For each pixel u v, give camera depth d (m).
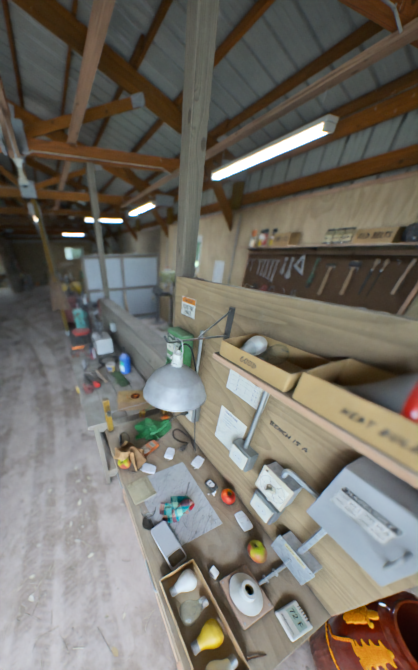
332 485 0.509
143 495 1.040
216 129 2.755
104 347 2.517
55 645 1.212
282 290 2.973
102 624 1.277
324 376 0.470
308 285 2.599
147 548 0.859
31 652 1.192
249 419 0.830
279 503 0.715
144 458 1.183
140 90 2.354
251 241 3.081
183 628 0.675
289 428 0.672
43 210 5.956
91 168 2.506
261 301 0.656
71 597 1.379
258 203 3.214
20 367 4.141
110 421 1.369
